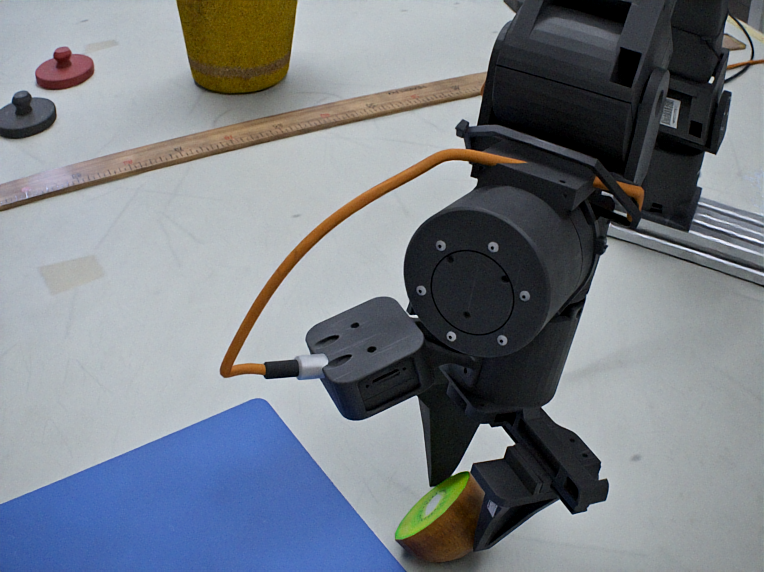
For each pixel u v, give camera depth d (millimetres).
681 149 693
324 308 676
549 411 601
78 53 1018
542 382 434
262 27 880
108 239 734
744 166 865
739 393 616
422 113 913
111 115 898
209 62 905
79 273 698
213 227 750
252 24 873
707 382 625
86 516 513
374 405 407
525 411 438
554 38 366
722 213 746
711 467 563
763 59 1072
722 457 569
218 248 728
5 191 776
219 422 578
